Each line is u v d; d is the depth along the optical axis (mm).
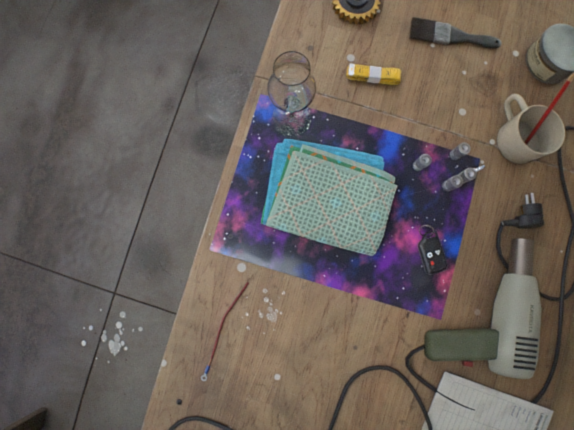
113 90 1671
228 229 702
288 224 662
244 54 1680
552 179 705
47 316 1555
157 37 1698
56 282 1572
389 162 712
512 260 649
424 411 648
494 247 691
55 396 1515
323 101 730
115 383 1519
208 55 1682
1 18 1730
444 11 750
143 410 1505
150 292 1561
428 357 626
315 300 685
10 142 1651
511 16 747
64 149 1642
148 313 1552
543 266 685
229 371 673
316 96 731
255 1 1712
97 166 1630
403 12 750
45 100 1672
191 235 1587
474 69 734
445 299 680
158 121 1649
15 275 1578
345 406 662
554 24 744
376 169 675
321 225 660
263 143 720
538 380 661
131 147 1637
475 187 705
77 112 1662
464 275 686
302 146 683
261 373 671
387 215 669
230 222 703
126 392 1514
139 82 1673
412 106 726
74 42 1704
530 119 694
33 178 1629
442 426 650
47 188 1622
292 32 748
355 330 678
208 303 687
